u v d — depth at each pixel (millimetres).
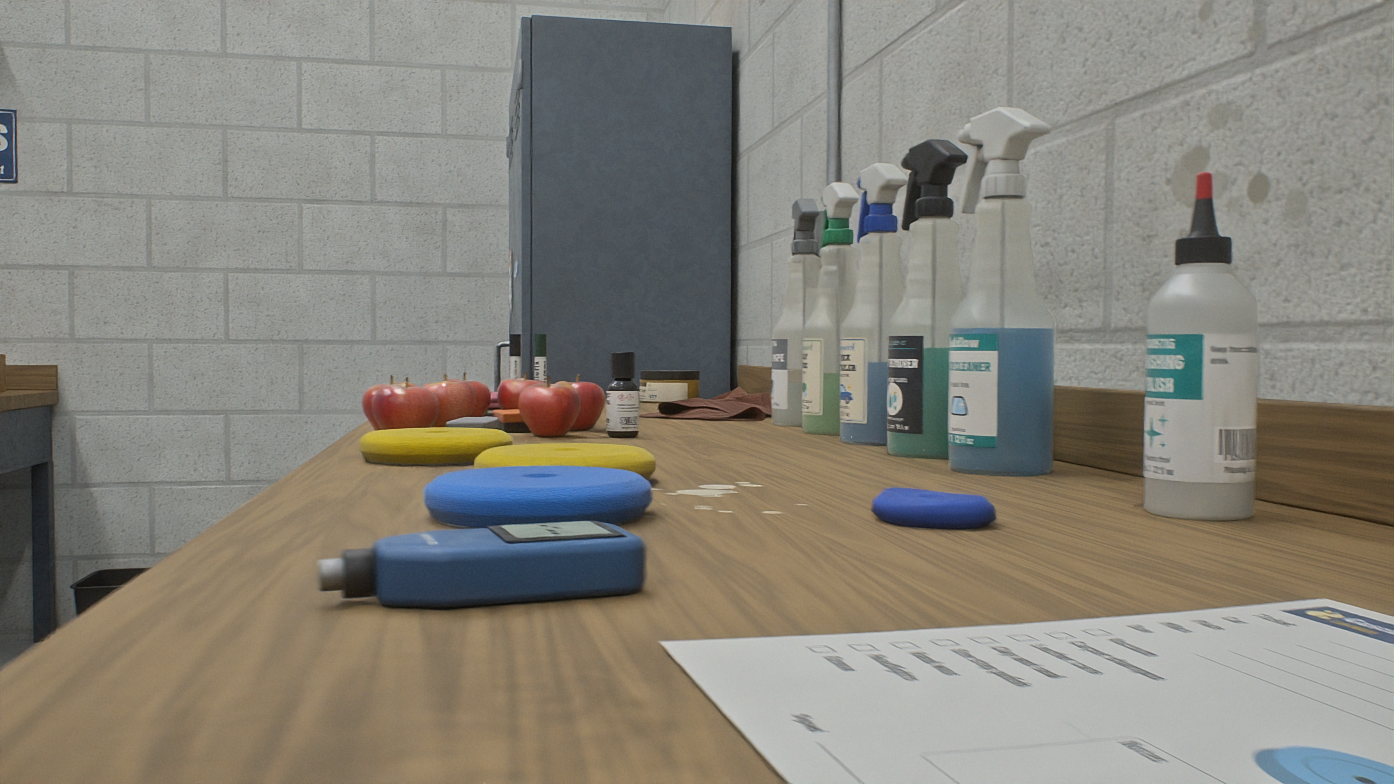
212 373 3295
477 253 3431
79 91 3200
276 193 3312
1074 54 1114
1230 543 619
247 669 369
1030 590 496
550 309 2439
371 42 3350
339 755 291
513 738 305
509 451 869
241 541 610
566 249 2441
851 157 1772
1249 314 699
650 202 2473
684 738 305
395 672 366
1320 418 738
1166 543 618
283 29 3301
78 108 3201
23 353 3195
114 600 467
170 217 3258
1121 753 294
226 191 3285
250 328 3311
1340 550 599
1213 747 299
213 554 572
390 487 848
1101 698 341
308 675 362
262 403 3324
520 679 359
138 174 3238
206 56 3263
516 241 2711
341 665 374
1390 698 342
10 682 353
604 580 474
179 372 3277
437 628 423
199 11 3255
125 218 3235
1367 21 749
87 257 3219
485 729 312
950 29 1403
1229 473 697
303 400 3347
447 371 3425
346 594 457
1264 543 620
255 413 3322
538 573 463
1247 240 865
